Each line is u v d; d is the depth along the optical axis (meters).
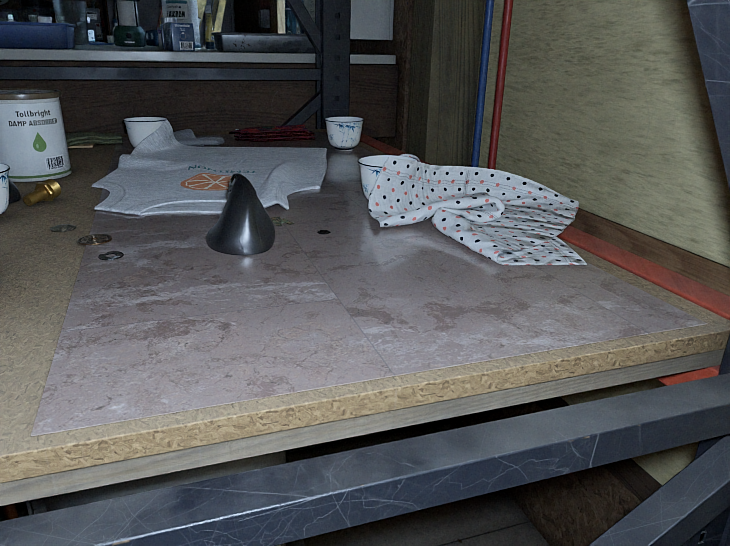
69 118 1.473
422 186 0.818
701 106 0.948
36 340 0.445
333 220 0.760
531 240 0.683
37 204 0.804
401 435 1.882
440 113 1.589
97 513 0.309
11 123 0.890
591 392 1.270
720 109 0.351
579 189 1.245
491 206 0.771
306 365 0.418
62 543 0.290
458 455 0.359
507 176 0.864
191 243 0.662
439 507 1.593
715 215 0.943
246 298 0.525
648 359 0.468
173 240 0.671
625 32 1.083
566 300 0.536
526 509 1.567
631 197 1.109
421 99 1.607
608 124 1.146
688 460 1.041
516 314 0.506
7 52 1.379
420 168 0.800
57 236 0.677
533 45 1.345
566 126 1.264
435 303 0.523
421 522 1.541
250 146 1.276
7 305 0.502
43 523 0.302
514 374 0.426
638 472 1.157
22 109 0.888
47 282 0.551
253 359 0.425
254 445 0.379
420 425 1.934
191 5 2.062
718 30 0.318
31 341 0.444
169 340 0.449
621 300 0.539
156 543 0.300
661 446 0.410
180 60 1.505
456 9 1.502
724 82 0.336
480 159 1.616
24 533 0.296
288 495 0.324
